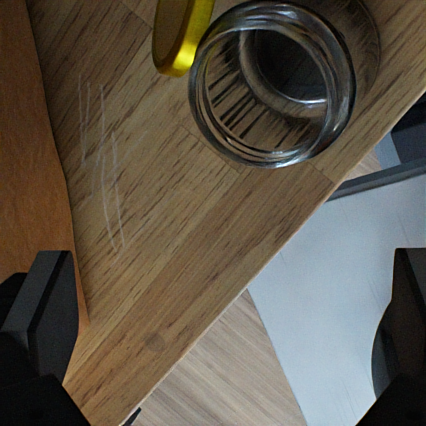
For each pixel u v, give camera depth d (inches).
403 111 17.62
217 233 20.02
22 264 18.99
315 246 27.84
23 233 19.28
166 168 19.81
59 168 20.45
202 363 65.91
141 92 19.31
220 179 19.48
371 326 28.26
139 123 19.61
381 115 17.77
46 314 6.88
